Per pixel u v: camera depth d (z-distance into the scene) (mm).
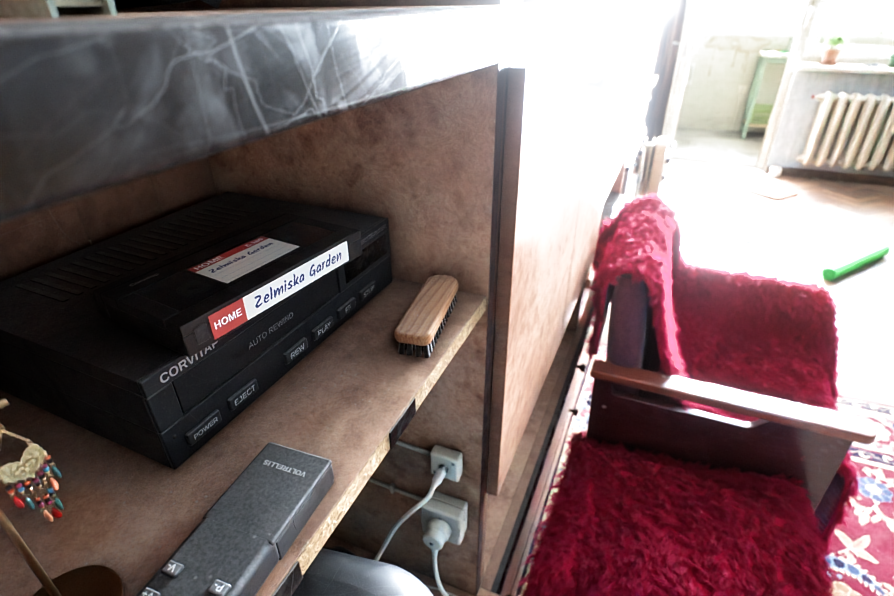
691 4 3644
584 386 2058
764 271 2922
